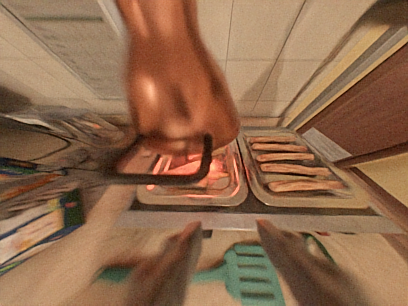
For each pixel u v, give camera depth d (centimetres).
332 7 19.9
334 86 25.0
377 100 86.1
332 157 117.2
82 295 15.0
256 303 14.2
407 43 24.2
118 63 28.6
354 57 27.1
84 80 32.9
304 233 20.3
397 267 17.1
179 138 9.2
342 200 19.1
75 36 23.9
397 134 76.3
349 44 24.6
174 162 27.7
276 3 19.6
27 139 42.5
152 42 5.9
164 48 6.0
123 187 27.2
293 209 19.4
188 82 6.9
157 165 25.1
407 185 82.9
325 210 19.3
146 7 5.1
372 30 22.8
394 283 15.9
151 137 9.5
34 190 26.4
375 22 10.8
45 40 24.6
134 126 9.9
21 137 43.5
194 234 6.5
